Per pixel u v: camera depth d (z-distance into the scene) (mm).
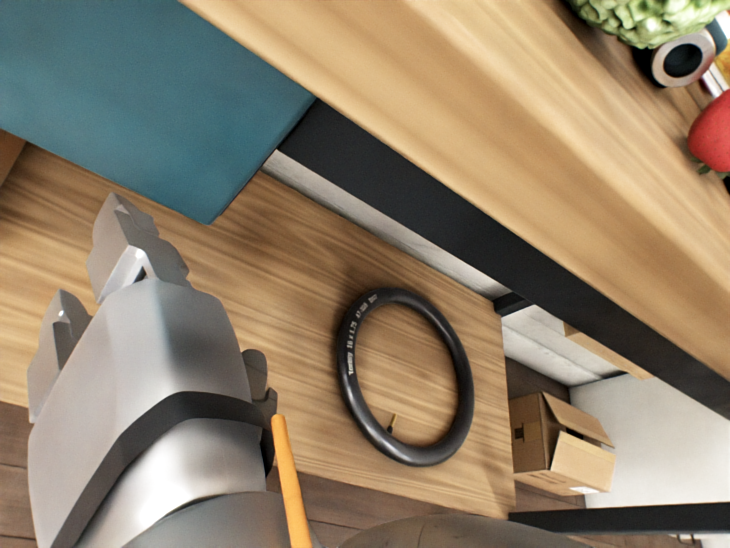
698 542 1908
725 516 706
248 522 104
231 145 156
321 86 96
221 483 116
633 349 272
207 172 168
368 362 917
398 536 461
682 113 209
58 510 127
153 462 112
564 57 121
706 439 1346
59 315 216
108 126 154
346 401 830
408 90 94
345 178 179
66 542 115
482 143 104
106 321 145
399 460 844
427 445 926
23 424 728
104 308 150
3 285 595
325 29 86
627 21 126
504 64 91
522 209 120
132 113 149
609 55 158
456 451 934
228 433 126
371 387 897
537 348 1515
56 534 124
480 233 199
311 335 858
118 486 113
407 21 83
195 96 141
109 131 156
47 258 639
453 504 908
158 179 173
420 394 969
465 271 1221
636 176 119
